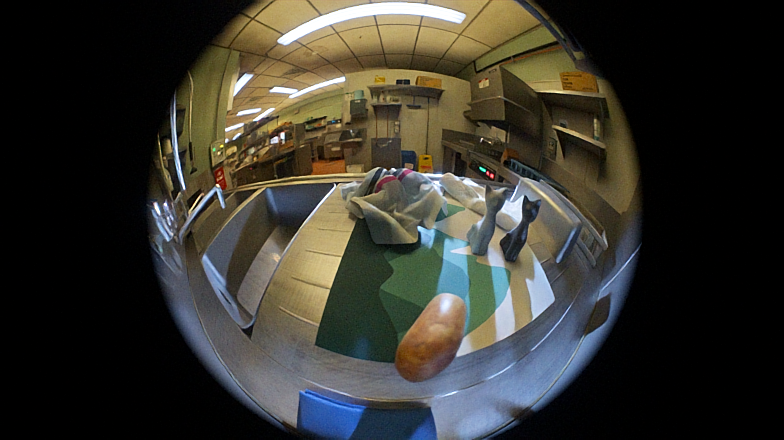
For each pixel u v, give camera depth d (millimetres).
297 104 3912
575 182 333
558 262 124
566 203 214
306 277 159
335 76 2480
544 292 92
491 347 65
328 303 130
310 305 123
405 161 2234
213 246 115
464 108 2046
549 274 117
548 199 195
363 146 2549
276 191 474
